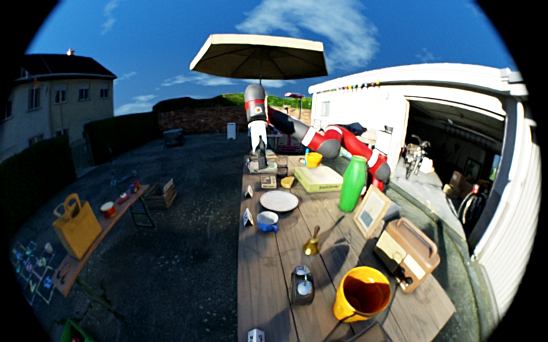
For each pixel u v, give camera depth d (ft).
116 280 2.515
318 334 0.842
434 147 18.763
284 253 1.750
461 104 3.404
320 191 3.166
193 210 6.296
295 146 15.088
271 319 1.007
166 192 6.109
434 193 8.098
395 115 8.950
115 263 3.008
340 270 1.472
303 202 2.812
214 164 11.707
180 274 3.454
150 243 4.227
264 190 3.183
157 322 1.990
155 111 23.596
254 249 1.793
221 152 14.929
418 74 5.374
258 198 2.893
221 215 6.157
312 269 1.523
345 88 14.250
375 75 9.358
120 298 2.096
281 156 5.479
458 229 4.047
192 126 26.361
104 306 1.601
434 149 18.335
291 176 3.890
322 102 21.998
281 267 1.559
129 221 4.957
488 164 6.379
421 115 15.339
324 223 2.266
